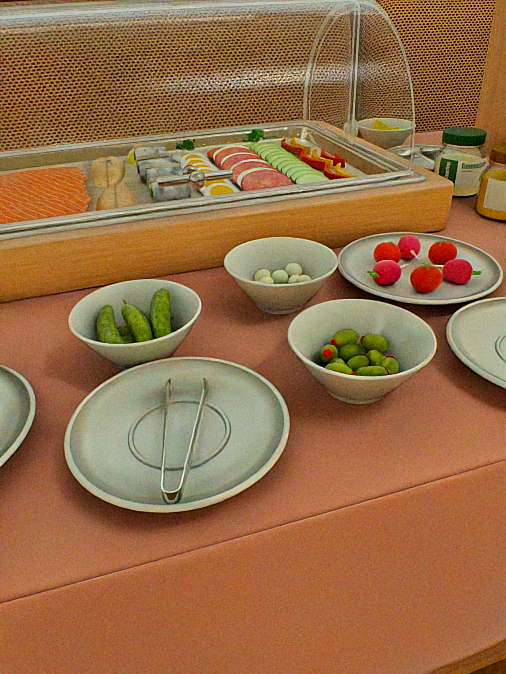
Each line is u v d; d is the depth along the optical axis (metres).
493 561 0.394
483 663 0.803
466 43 1.418
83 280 0.544
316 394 0.397
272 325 0.480
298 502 0.315
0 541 0.298
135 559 0.287
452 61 1.425
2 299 0.528
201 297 0.528
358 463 0.339
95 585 0.278
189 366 0.404
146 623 0.307
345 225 0.602
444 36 1.395
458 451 0.344
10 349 0.462
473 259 0.551
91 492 0.303
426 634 0.424
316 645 0.383
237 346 0.454
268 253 0.531
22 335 0.480
